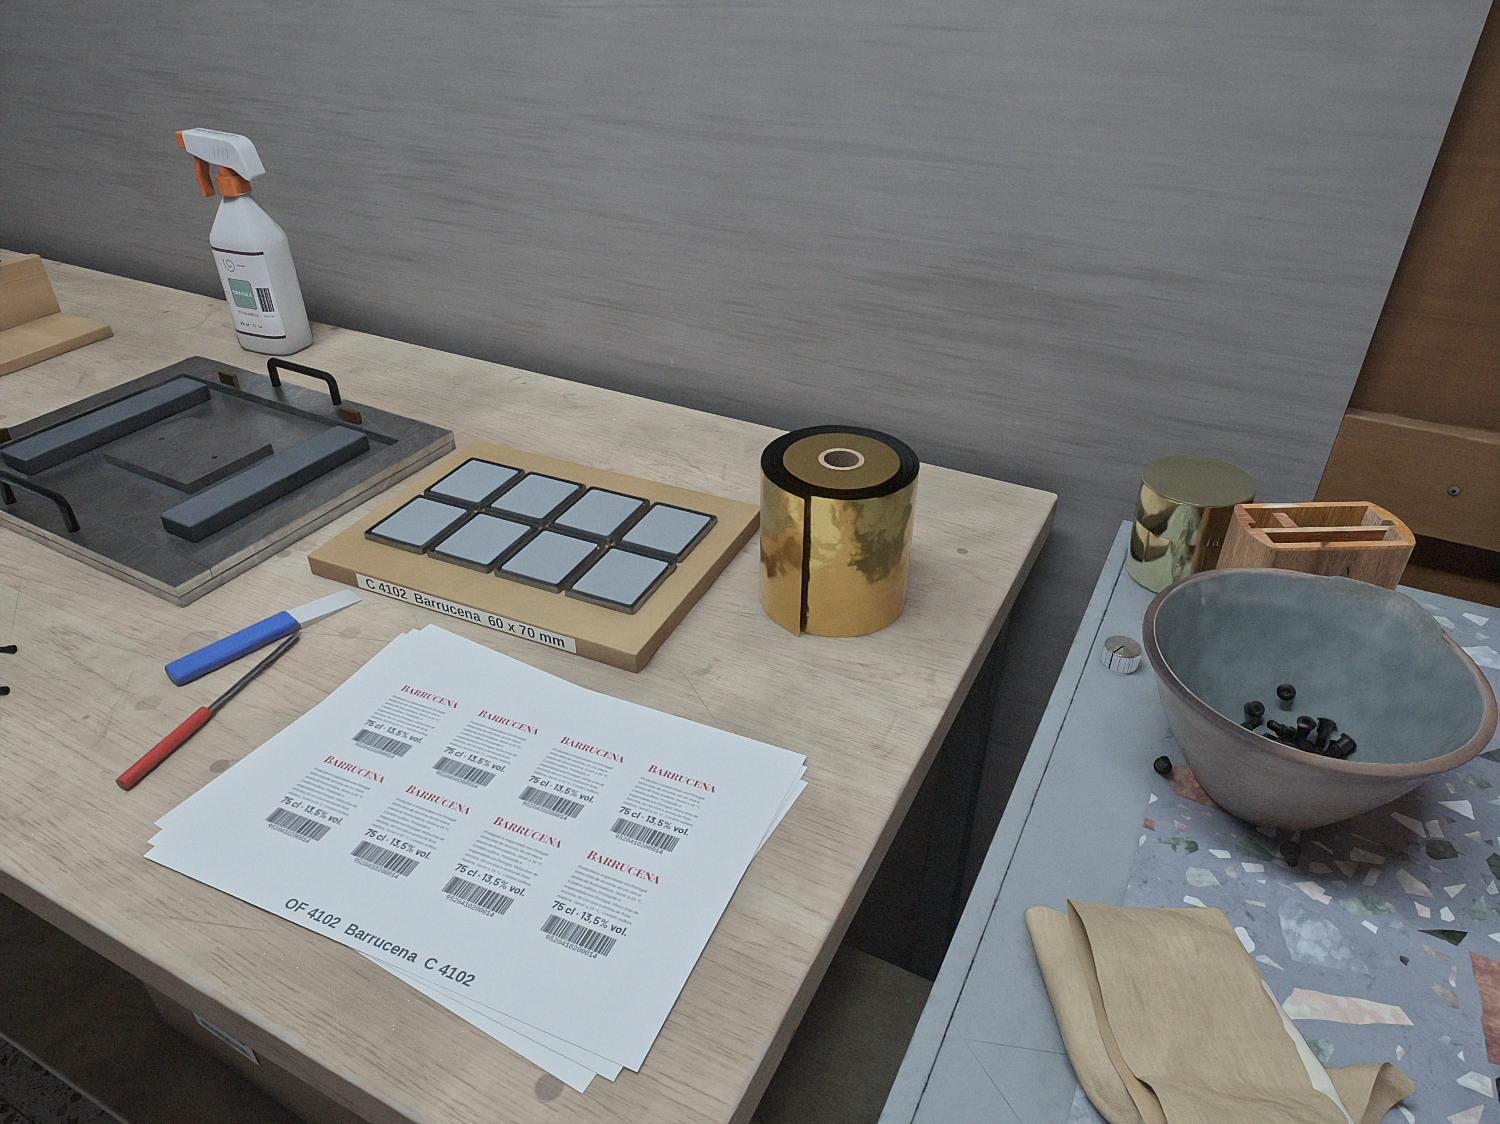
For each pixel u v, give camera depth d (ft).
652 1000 1.670
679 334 3.483
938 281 2.966
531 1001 1.668
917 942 4.118
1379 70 2.257
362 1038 1.622
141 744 2.166
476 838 1.949
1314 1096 1.456
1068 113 2.587
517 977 1.704
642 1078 1.569
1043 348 2.922
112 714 2.243
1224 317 2.659
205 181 3.682
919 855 4.244
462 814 1.999
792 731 2.203
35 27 4.201
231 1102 3.766
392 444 3.215
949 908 3.924
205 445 3.147
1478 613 2.560
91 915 1.812
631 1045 1.606
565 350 3.754
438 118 3.495
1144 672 2.368
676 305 3.429
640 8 2.968
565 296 3.628
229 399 3.504
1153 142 2.532
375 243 3.926
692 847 1.932
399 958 1.734
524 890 1.850
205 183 3.684
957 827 3.683
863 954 4.287
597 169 3.306
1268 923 1.793
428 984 1.696
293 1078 3.482
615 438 3.340
